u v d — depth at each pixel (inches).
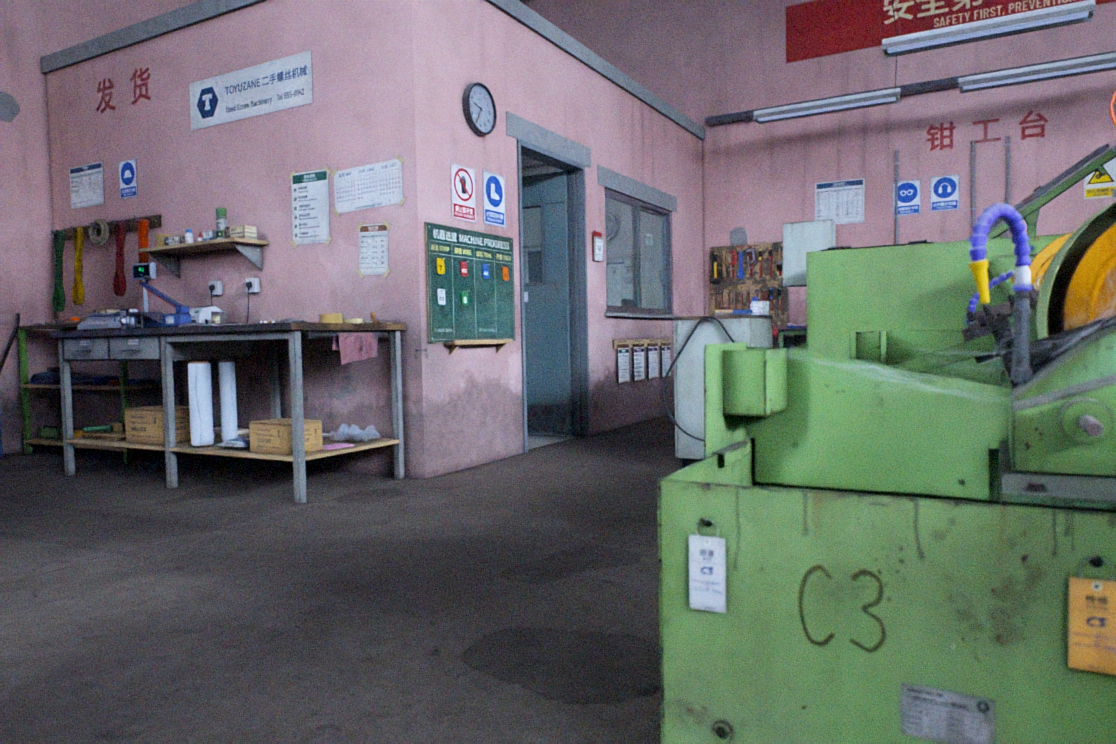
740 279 318.29
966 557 39.39
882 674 41.62
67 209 228.65
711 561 45.72
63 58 223.92
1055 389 48.00
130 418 171.37
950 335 110.46
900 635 41.07
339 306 177.67
